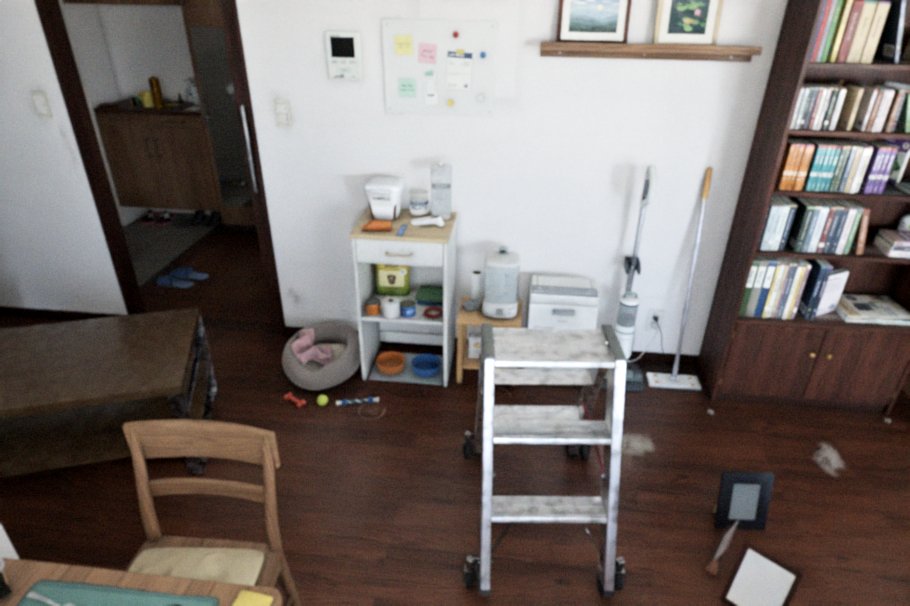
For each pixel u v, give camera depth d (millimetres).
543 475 2412
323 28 2521
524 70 2512
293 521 2196
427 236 2559
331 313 3212
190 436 1517
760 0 2295
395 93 2605
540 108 2579
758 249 2491
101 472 2398
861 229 2403
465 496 2311
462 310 2852
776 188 2371
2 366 2267
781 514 2251
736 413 2768
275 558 1558
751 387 2779
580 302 2727
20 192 3068
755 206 2453
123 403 2523
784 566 1813
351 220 2935
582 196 2746
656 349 3093
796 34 2177
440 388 2908
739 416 2749
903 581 2008
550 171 2706
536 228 2846
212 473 2401
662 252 2833
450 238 2663
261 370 3021
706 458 2508
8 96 2824
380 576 2001
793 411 2785
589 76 2495
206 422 1501
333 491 2325
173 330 2506
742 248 2565
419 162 2755
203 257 4194
